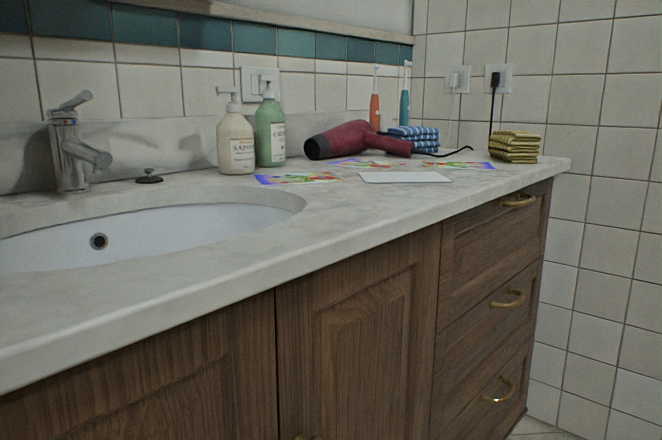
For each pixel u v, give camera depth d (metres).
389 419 0.770
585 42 1.268
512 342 1.199
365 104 1.451
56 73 0.800
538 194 1.161
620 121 1.251
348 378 0.659
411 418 0.833
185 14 0.958
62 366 0.328
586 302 1.391
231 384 0.493
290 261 0.484
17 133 0.751
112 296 0.381
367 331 0.676
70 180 0.760
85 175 0.780
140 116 0.922
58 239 0.710
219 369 0.487
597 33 1.247
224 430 0.506
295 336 0.556
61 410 0.363
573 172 1.347
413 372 0.810
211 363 0.473
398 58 1.542
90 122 0.832
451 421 0.979
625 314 1.332
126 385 0.401
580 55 1.281
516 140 1.105
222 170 0.946
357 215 0.637
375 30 1.410
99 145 0.850
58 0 0.784
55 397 0.358
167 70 0.949
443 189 0.813
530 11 1.340
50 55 0.789
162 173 0.952
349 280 0.620
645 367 1.323
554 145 1.366
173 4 0.923
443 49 1.525
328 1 1.272
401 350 0.762
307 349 0.578
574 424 1.482
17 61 0.755
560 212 1.390
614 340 1.362
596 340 1.393
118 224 0.779
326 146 1.152
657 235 1.246
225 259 0.466
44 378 0.349
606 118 1.270
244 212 0.853
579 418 1.469
